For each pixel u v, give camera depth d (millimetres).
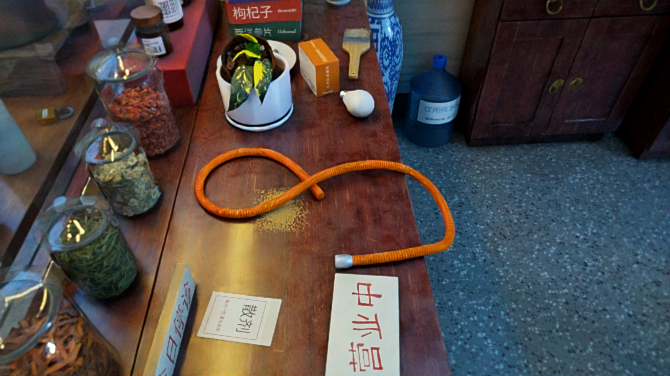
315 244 777
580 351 1424
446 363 631
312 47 1069
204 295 713
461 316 1514
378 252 763
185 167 916
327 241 781
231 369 631
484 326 1488
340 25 1318
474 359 1413
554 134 2070
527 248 1699
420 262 747
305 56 1061
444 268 1646
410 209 827
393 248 768
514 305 1538
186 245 781
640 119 1955
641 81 1837
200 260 759
